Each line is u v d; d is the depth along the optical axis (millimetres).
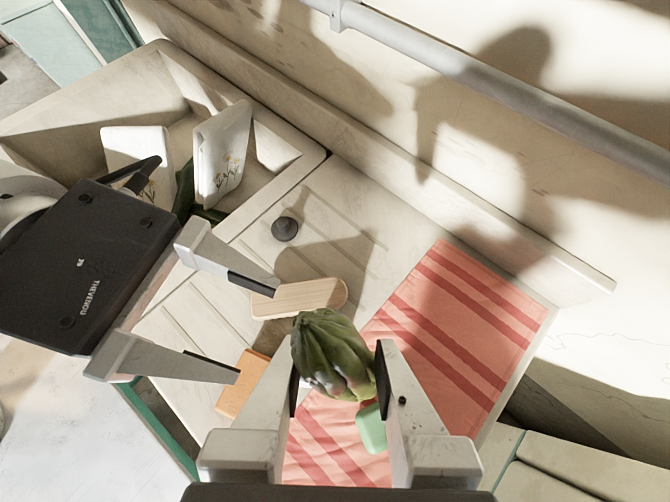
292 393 117
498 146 378
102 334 142
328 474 389
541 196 386
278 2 465
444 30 325
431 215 541
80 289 138
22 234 141
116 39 1692
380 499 73
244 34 588
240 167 775
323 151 629
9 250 136
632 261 363
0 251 134
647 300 386
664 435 563
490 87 294
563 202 371
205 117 923
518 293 491
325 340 101
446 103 386
